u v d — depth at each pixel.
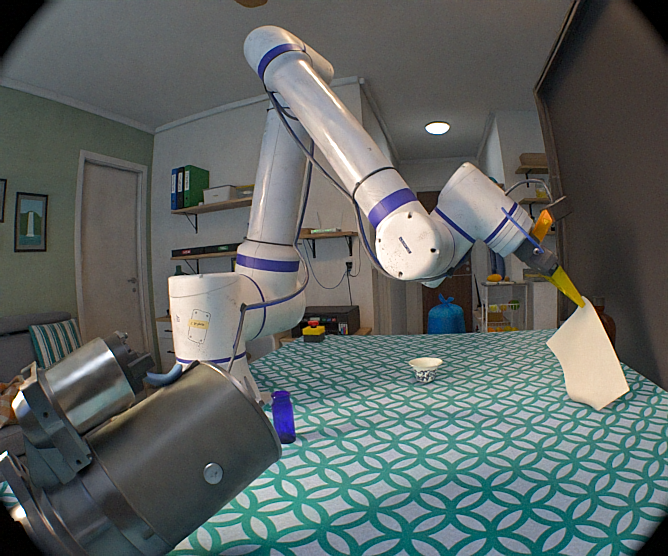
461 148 4.498
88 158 2.343
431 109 3.234
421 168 5.103
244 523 0.353
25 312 1.777
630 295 0.720
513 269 3.194
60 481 0.190
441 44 2.036
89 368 0.223
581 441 0.445
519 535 0.283
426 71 2.457
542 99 1.223
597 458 0.382
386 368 1.021
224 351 0.692
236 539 0.320
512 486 0.383
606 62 0.619
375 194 0.562
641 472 0.302
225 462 0.271
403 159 5.096
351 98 2.612
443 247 0.522
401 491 0.419
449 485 0.417
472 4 1.529
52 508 0.164
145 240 3.097
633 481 0.293
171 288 0.687
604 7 0.503
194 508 0.241
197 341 0.671
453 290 5.083
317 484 0.450
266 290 0.825
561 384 0.710
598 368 0.544
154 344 3.172
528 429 0.536
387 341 1.380
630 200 0.682
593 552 0.209
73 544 0.154
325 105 0.601
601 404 0.511
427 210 5.121
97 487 0.196
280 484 0.450
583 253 1.069
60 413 0.192
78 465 0.195
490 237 0.619
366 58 2.278
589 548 0.218
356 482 0.452
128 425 0.254
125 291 2.899
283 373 1.018
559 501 0.319
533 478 0.388
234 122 2.888
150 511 0.211
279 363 1.130
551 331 1.262
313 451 0.552
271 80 0.658
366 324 2.677
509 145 3.124
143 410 0.272
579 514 0.280
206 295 0.673
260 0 1.224
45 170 1.915
